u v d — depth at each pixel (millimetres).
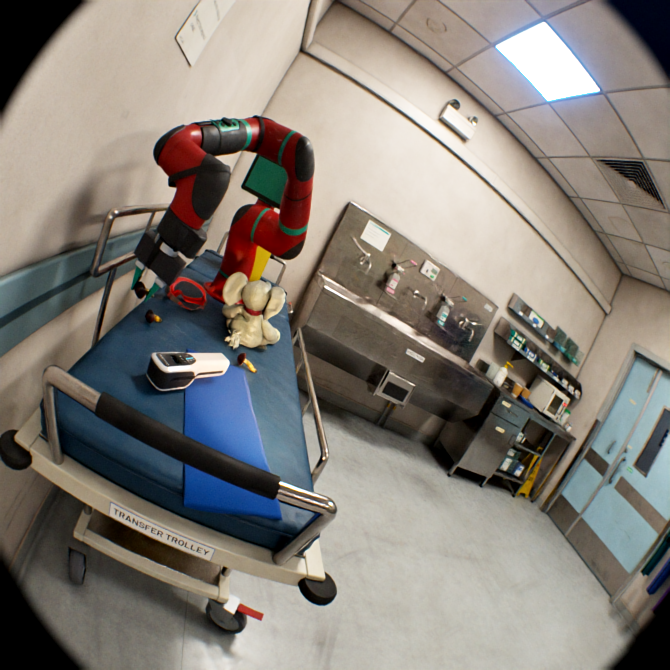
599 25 1032
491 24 1645
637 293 3338
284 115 2497
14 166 314
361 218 2791
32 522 694
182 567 909
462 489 3123
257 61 1441
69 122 411
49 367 341
